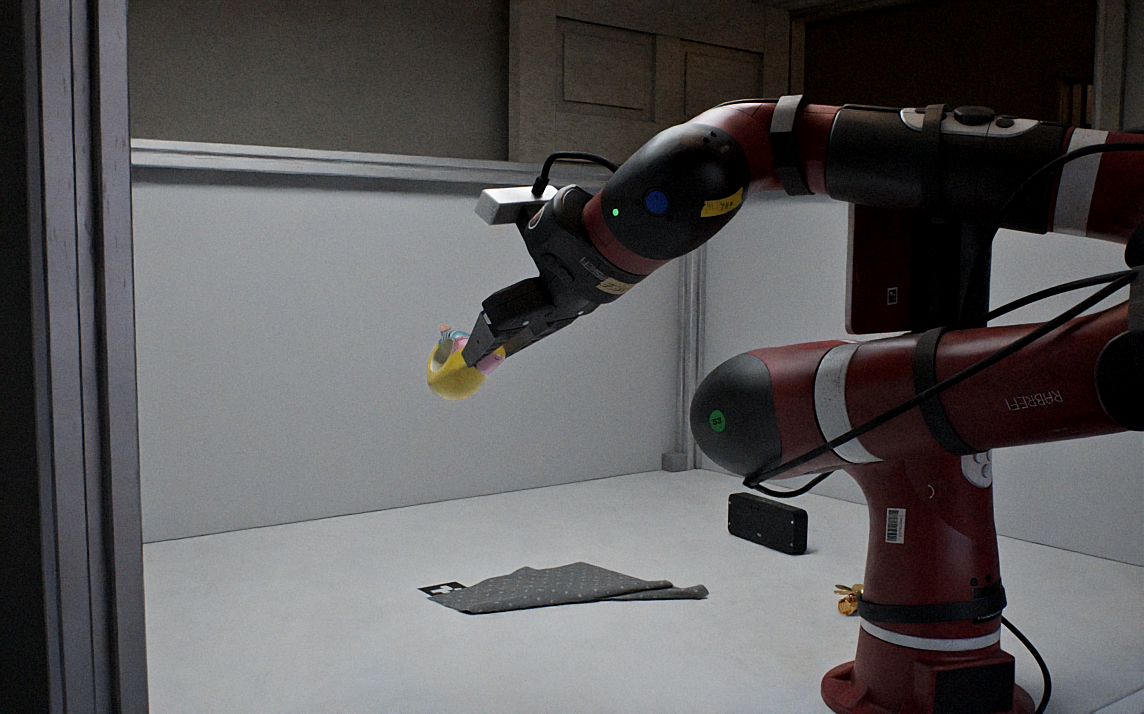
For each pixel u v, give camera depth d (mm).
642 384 2318
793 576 1594
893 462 1113
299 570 1601
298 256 1845
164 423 1737
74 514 520
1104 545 1693
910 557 1086
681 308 2350
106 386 524
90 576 535
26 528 536
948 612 1068
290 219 1831
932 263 1071
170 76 2190
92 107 516
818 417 930
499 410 2111
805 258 2130
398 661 1250
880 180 932
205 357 1766
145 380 1713
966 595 1071
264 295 1816
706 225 891
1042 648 1303
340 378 1909
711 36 2816
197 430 1769
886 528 1112
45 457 510
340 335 1902
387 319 1953
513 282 2104
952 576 1072
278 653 1270
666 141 883
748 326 2256
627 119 2680
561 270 960
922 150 905
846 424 913
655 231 896
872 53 4738
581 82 2572
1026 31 4185
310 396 1879
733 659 1266
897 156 918
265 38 2299
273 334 1831
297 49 2343
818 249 2103
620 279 951
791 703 1142
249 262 1796
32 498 521
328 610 1425
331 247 1878
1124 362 752
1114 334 759
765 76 2955
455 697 1151
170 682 1179
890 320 1072
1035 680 1204
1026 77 4197
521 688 1177
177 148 1672
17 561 558
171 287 1725
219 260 1766
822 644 1316
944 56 4467
